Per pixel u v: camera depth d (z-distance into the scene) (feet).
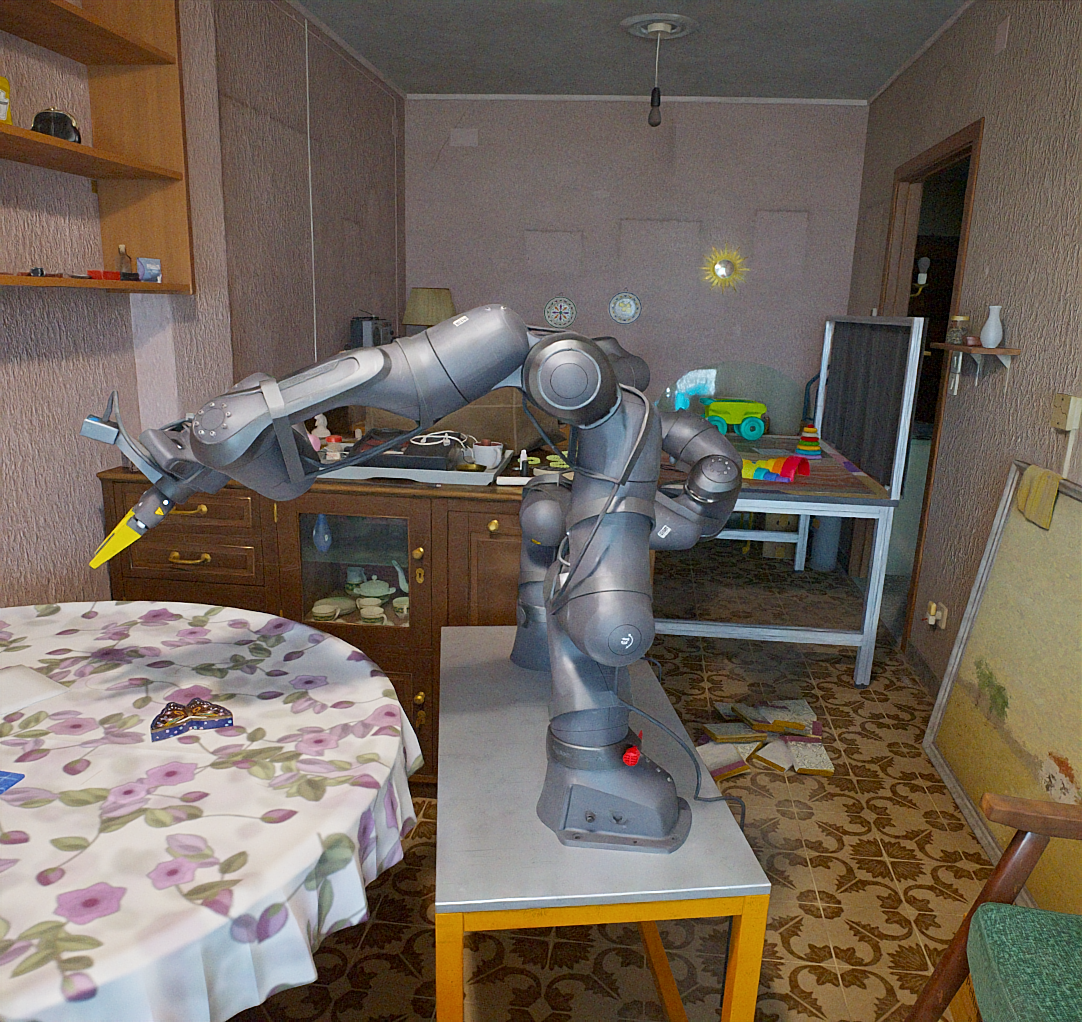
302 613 7.361
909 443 9.741
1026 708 7.162
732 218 16.197
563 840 3.876
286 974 2.996
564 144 16.167
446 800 4.200
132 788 3.552
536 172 16.349
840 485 10.412
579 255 16.662
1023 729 7.142
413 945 5.991
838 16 11.127
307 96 11.849
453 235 16.811
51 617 5.385
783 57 13.048
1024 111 8.637
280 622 5.358
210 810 3.422
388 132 15.451
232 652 4.963
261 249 10.827
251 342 10.730
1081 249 7.316
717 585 14.184
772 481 10.519
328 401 3.342
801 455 11.991
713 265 16.401
